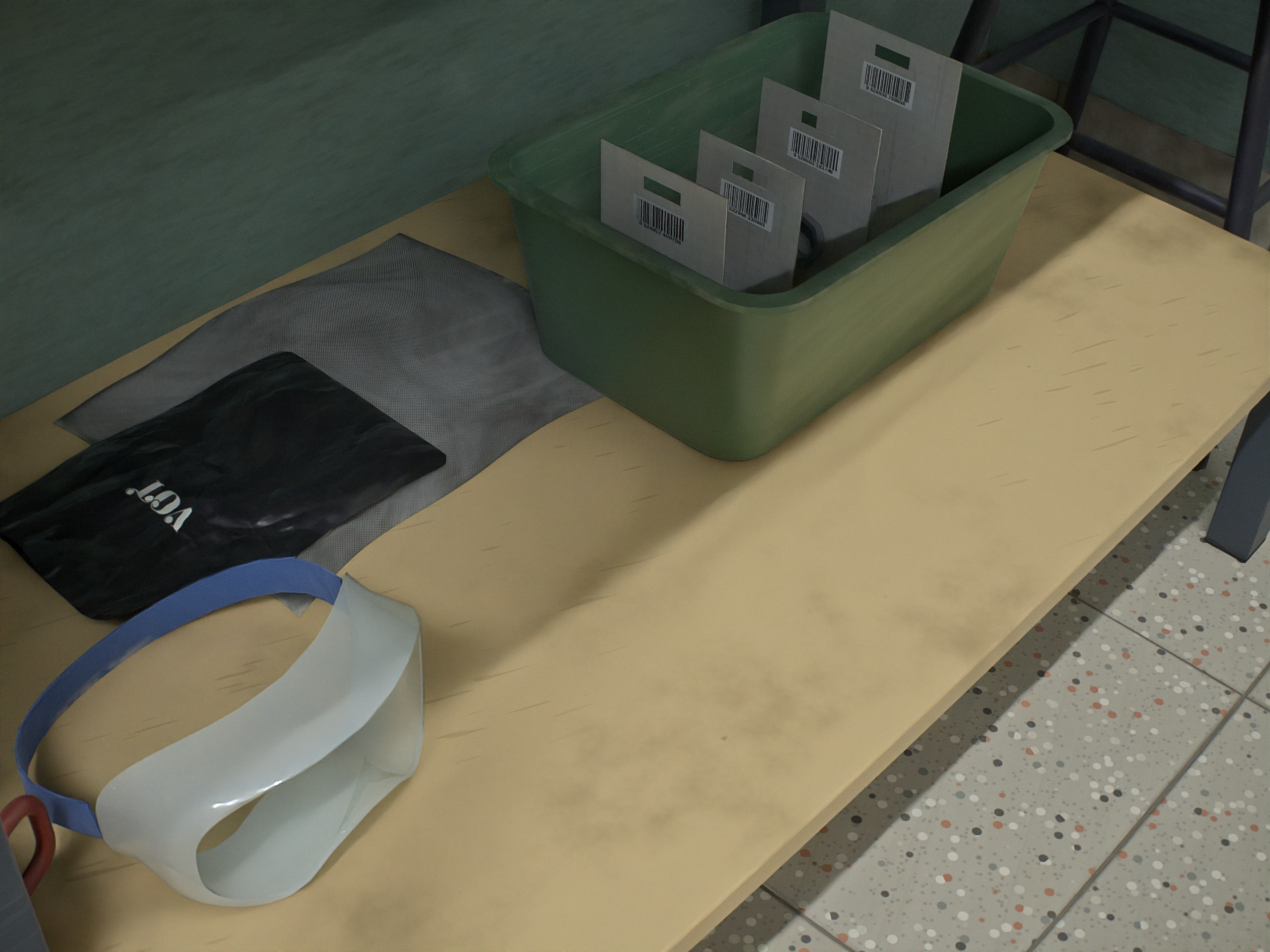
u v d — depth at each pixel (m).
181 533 0.798
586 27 1.123
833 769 0.717
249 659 0.748
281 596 0.778
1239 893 0.940
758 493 0.853
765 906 0.924
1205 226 1.082
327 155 0.999
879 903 0.928
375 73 0.996
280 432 0.857
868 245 0.812
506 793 0.699
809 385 0.858
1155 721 1.041
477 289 0.977
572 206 0.912
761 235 0.889
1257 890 0.942
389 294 0.969
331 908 0.649
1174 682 1.068
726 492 0.852
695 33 1.219
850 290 0.825
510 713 0.733
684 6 1.193
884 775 1.000
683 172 0.974
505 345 0.936
